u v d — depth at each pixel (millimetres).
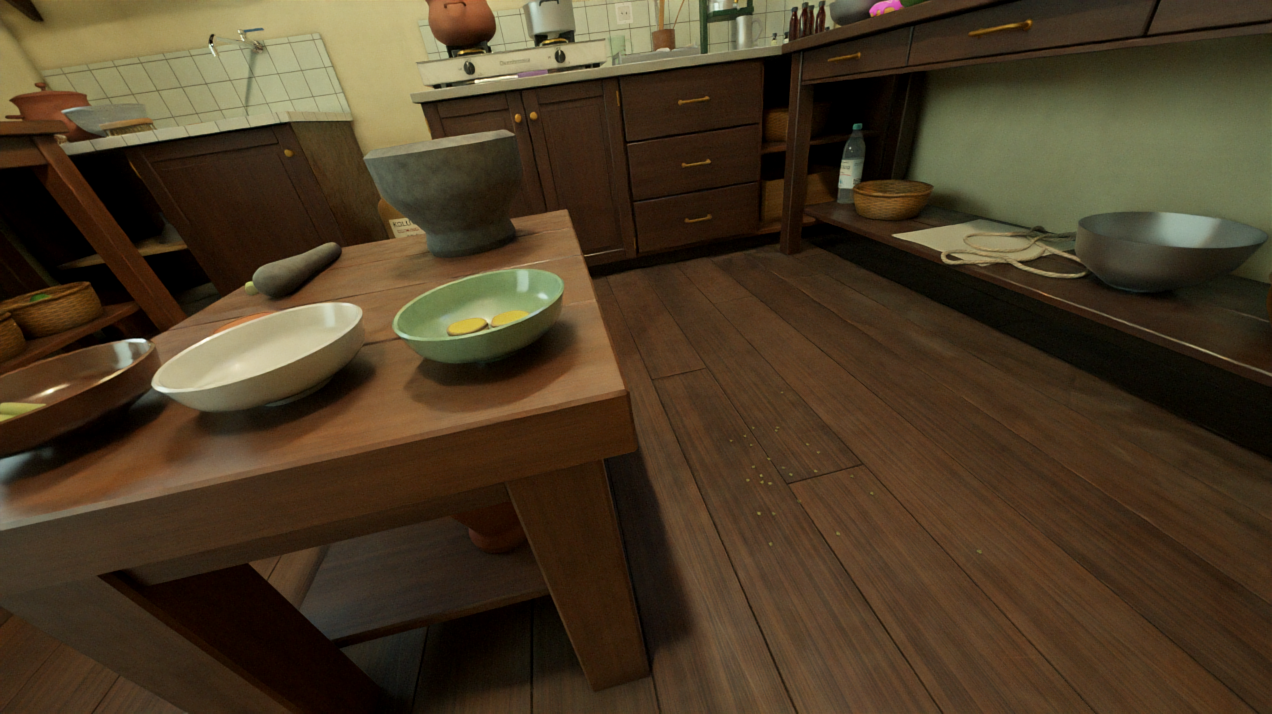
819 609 633
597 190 1768
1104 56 1160
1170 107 1056
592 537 404
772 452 917
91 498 257
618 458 958
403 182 548
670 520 801
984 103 1509
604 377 304
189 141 1416
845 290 1559
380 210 1817
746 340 1342
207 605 386
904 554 688
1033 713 501
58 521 250
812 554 708
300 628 488
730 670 580
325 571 632
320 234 1646
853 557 695
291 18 1733
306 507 282
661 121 1681
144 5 1625
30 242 1481
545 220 787
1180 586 595
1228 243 878
